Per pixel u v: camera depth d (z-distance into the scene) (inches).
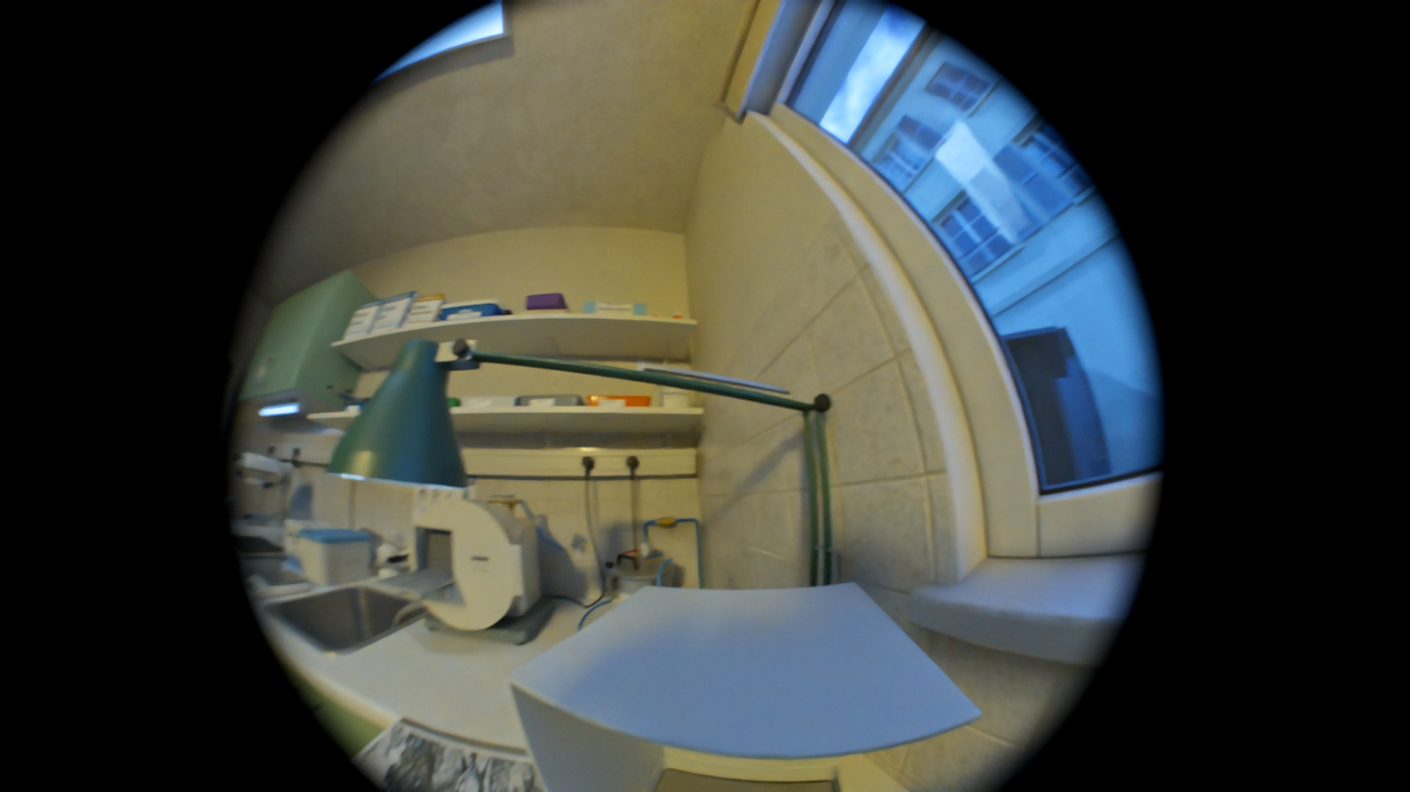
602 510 31.85
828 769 4.37
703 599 7.01
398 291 31.28
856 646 3.47
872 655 3.05
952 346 6.95
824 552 8.96
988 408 5.75
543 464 29.79
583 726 3.72
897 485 7.34
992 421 5.62
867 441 8.78
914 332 6.99
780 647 4.04
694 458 34.58
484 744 5.10
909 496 6.82
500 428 28.97
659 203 42.15
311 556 9.38
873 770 3.96
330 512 18.66
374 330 22.21
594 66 14.54
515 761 4.83
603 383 36.77
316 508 17.33
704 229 32.72
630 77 17.43
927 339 7.20
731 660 3.82
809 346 12.25
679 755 6.07
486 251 38.28
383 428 4.96
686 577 31.85
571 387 35.48
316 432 20.01
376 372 27.02
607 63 14.49
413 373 6.46
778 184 13.23
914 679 2.10
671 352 38.41
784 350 14.60
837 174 10.58
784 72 10.61
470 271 36.34
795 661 3.49
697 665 3.74
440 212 29.96
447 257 35.86
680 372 9.94
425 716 4.91
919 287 7.91
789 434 14.25
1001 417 5.28
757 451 18.24
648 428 33.50
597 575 29.42
